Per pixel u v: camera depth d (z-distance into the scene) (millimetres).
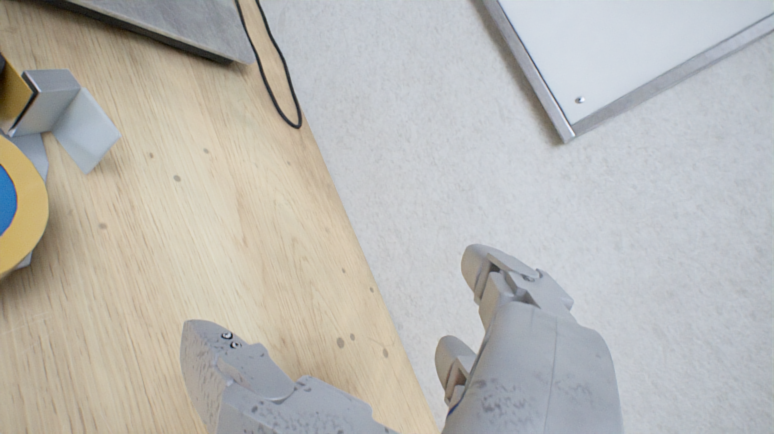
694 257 380
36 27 330
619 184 409
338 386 410
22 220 213
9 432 212
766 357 356
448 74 498
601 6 404
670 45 376
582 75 414
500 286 158
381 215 551
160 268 319
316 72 602
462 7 487
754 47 355
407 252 532
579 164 427
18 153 226
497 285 160
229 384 113
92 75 351
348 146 576
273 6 643
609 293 416
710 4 361
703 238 376
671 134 386
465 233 492
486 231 478
